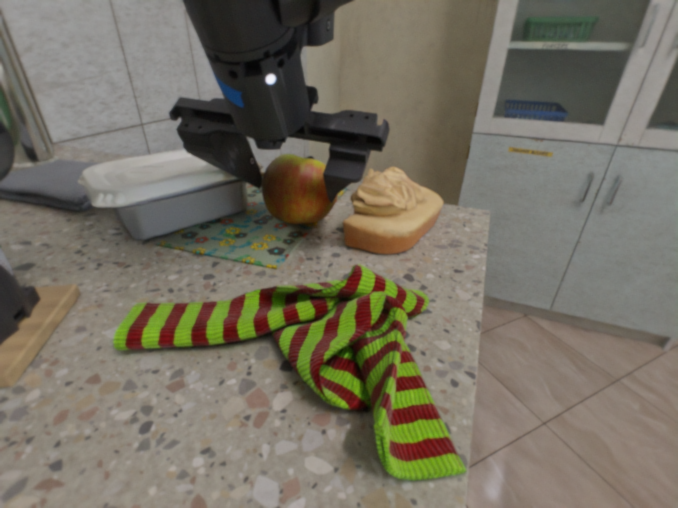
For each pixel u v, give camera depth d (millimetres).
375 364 178
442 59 1597
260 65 201
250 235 342
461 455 163
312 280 282
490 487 991
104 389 191
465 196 1440
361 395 182
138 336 207
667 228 1230
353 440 168
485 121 1286
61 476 153
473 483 1000
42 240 333
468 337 229
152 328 211
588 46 1119
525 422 1165
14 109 473
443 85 1644
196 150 282
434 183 1874
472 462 1050
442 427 171
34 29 589
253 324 212
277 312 216
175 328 212
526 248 1445
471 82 1596
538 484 1000
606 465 1048
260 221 369
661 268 1295
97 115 711
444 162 1804
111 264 299
